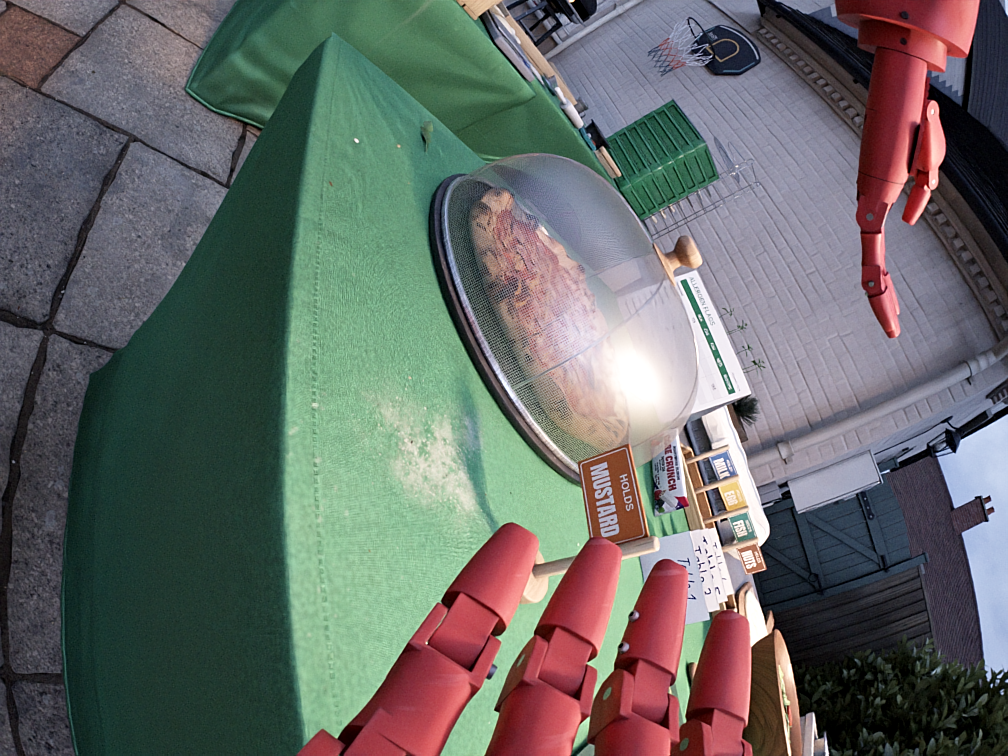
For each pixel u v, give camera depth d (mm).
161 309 507
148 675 249
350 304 242
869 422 1935
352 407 215
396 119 387
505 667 221
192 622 203
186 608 211
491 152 1836
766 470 2299
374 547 191
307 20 980
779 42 2738
